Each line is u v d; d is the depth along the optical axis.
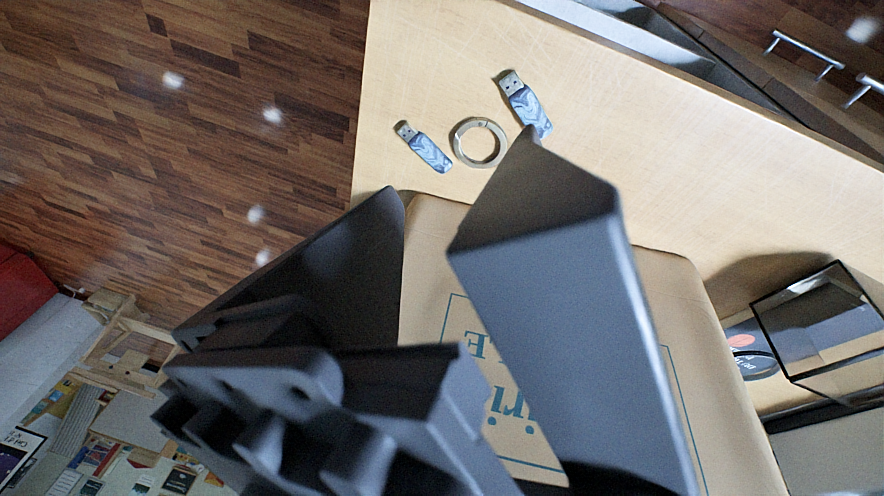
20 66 1.401
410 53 0.222
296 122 1.343
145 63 1.278
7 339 2.908
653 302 0.253
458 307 0.224
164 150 1.603
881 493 0.348
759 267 0.289
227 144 1.497
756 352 0.353
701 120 0.215
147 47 1.227
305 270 0.099
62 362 2.934
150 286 2.803
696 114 0.213
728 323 0.339
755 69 0.431
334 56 1.124
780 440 0.455
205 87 1.306
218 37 1.150
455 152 0.263
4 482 2.685
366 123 0.266
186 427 0.053
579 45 0.199
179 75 1.289
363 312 0.113
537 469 0.163
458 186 0.293
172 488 7.180
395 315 0.124
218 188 1.724
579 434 0.051
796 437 0.438
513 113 0.237
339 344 0.059
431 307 0.222
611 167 0.251
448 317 0.217
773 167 0.226
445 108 0.245
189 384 0.058
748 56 0.484
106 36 1.224
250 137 1.443
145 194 1.888
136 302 3.147
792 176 0.227
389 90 0.243
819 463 0.405
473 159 0.271
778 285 0.299
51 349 2.968
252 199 1.733
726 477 0.173
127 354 2.892
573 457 0.055
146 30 1.179
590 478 0.057
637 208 0.272
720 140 0.221
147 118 1.478
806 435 0.428
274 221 1.827
